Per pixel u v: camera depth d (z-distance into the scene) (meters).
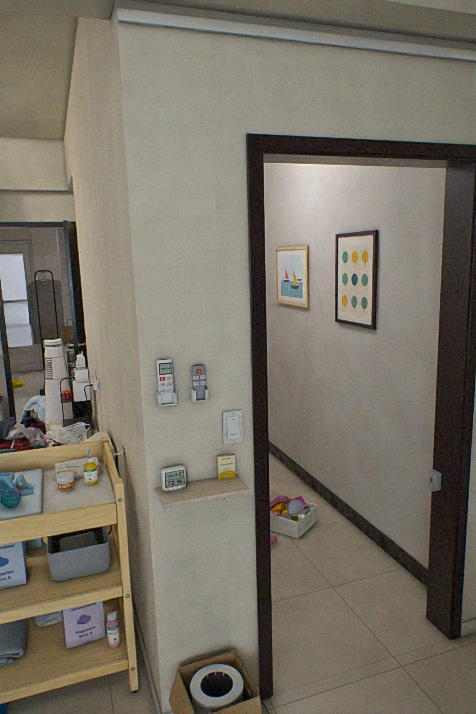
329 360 3.600
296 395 4.157
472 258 2.092
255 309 1.820
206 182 1.702
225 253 1.763
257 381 1.869
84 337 5.798
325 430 3.747
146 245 1.674
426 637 2.436
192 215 1.706
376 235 2.940
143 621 2.316
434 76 1.908
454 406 2.246
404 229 2.722
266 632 2.066
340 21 1.719
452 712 2.037
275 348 4.473
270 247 4.381
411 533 2.898
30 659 2.143
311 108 1.776
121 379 2.282
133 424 2.026
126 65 1.566
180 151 1.659
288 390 4.295
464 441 2.235
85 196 3.286
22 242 8.291
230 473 1.875
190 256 1.726
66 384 4.578
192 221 1.709
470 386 2.194
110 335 2.569
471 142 2.008
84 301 4.424
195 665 1.933
